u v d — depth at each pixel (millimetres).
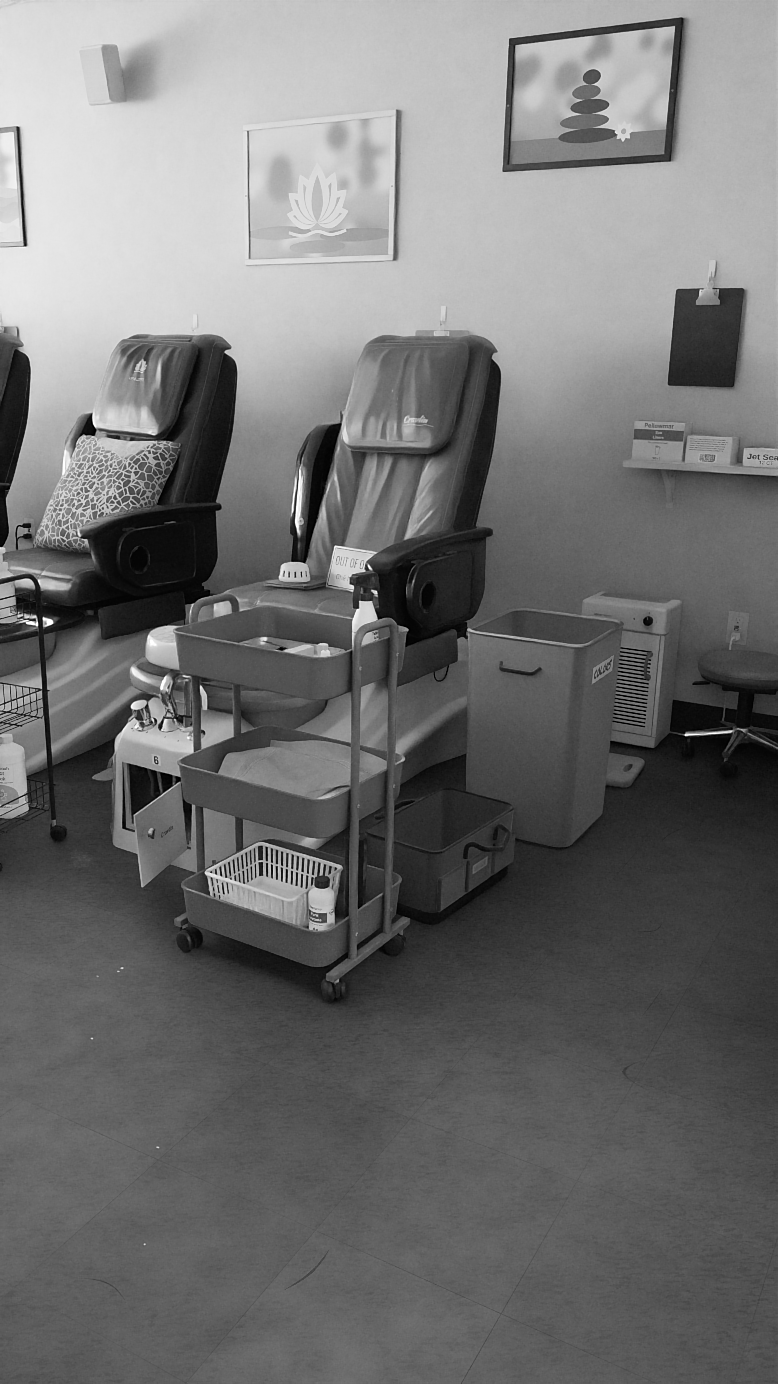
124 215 4793
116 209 4806
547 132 3837
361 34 4088
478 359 3517
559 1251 1646
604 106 3726
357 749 2168
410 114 4068
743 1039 2184
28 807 2984
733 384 3729
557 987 2354
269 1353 1466
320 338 4467
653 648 3763
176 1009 2244
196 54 4440
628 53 3651
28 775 3497
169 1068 2055
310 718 3108
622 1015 2257
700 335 3745
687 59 3578
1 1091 1981
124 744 2913
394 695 2255
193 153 4553
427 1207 1727
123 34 4583
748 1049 2151
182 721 2893
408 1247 1648
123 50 4601
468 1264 1619
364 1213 1712
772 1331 1516
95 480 3926
